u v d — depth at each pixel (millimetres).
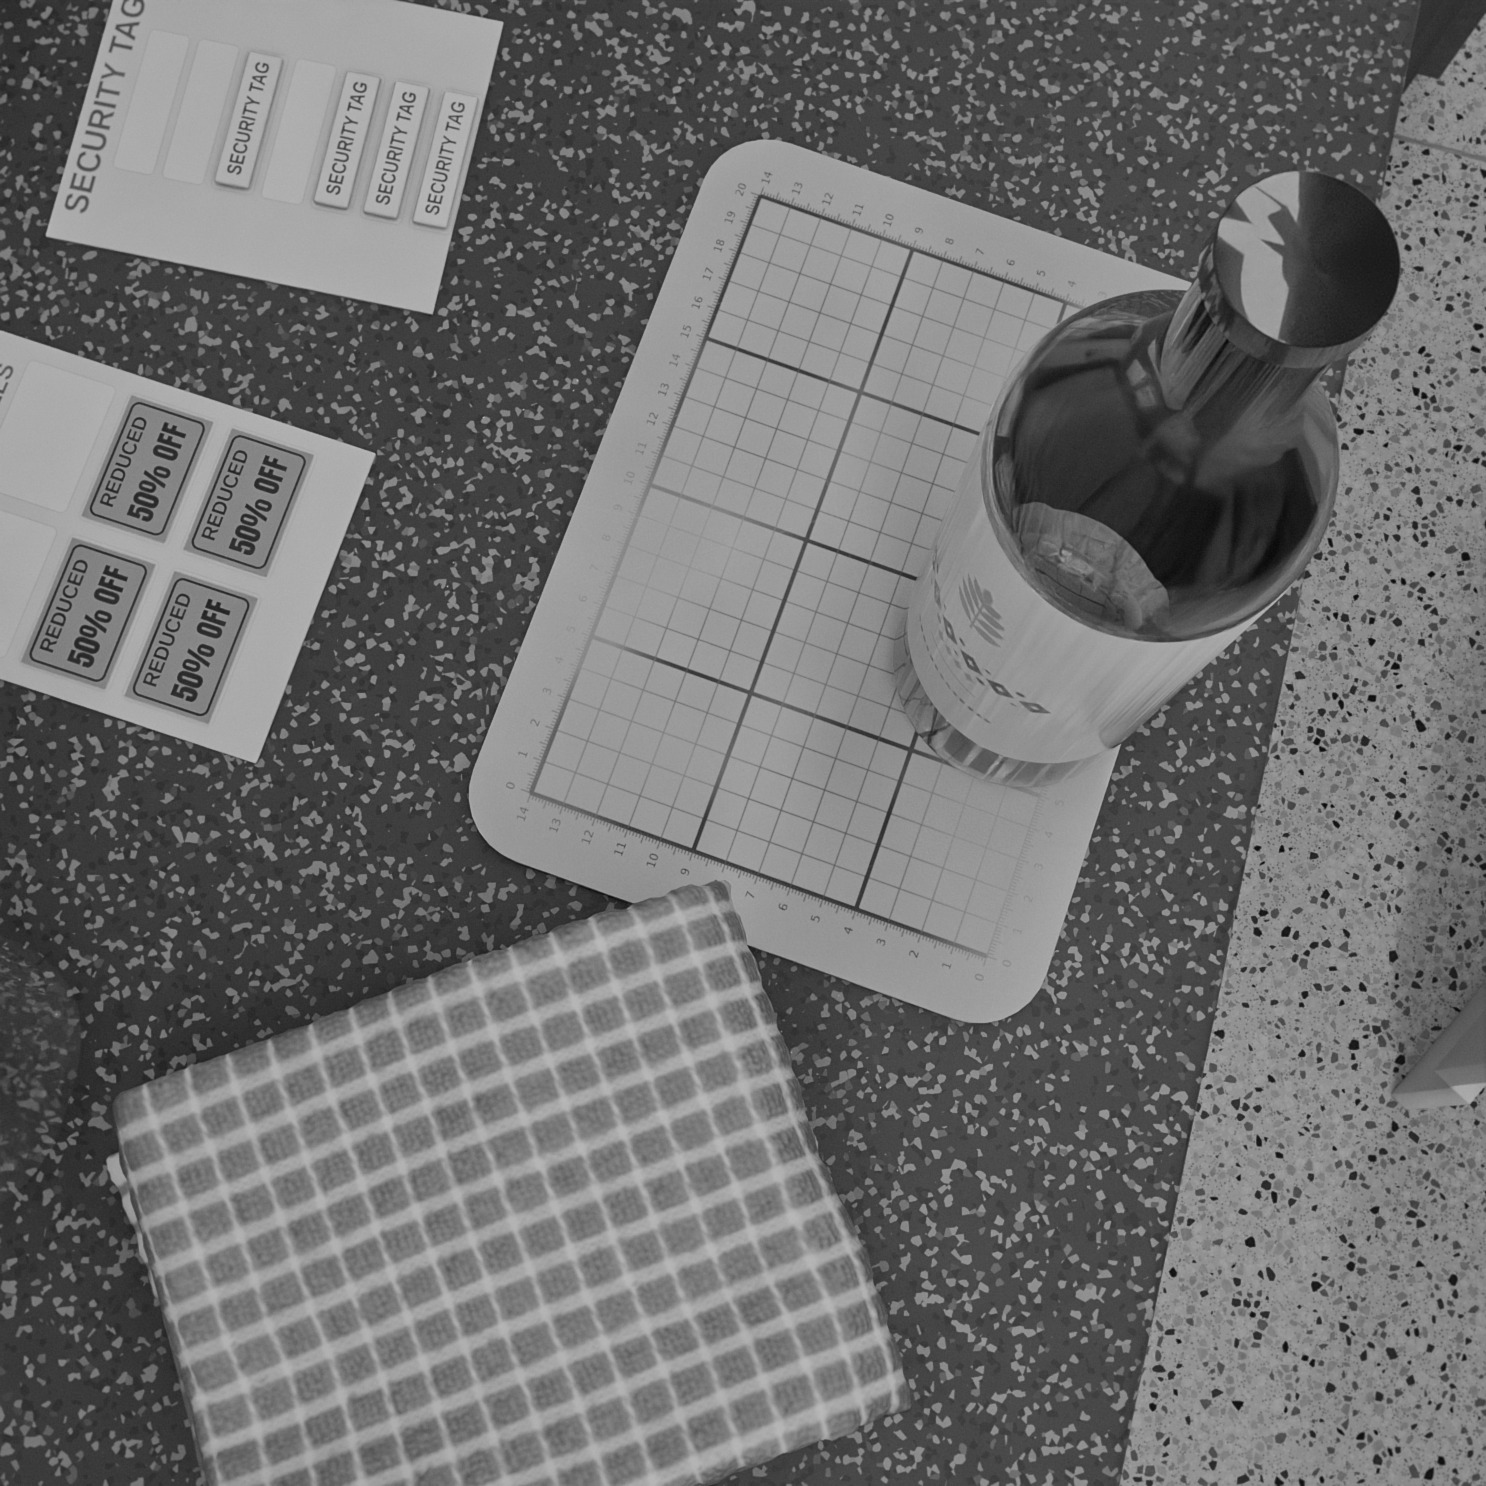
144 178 634
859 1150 586
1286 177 342
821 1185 523
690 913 533
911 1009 594
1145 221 646
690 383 626
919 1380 574
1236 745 614
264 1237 515
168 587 608
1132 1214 586
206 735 600
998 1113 590
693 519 617
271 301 629
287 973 589
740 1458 498
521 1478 495
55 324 625
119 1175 554
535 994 522
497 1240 511
